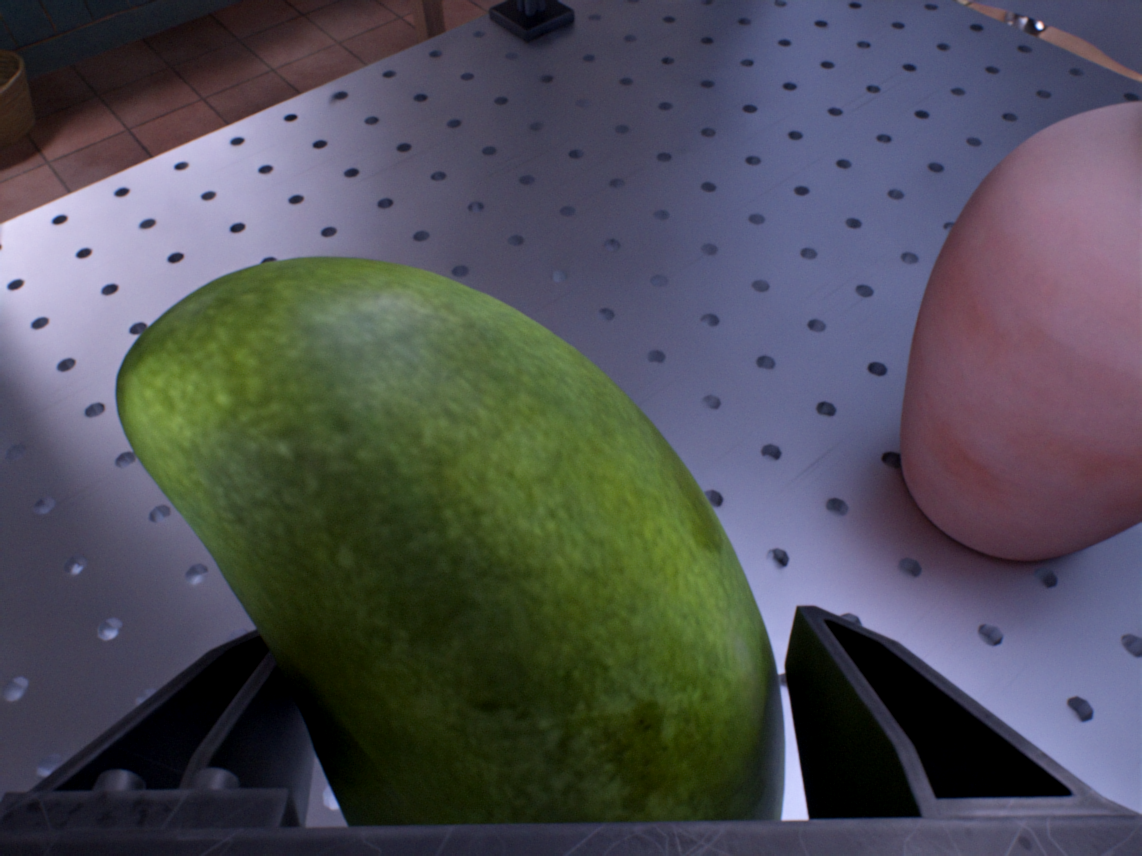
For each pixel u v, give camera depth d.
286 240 0.635
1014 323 0.337
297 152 0.699
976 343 0.358
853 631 0.122
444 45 0.792
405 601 0.095
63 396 0.550
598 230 0.633
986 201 0.357
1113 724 0.411
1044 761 0.103
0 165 2.209
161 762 0.113
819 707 0.120
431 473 0.093
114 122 2.312
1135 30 0.724
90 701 0.430
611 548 0.104
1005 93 0.725
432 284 0.101
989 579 0.458
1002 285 0.339
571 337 0.570
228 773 0.070
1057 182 0.329
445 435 0.093
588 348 0.564
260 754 0.107
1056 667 0.428
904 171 0.666
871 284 0.593
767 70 0.755
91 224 0.651
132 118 2.321
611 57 0.773
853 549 0.471
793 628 0.133
